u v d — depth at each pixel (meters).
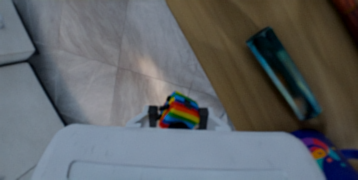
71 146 0.134
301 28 0.207
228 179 0.116
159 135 0.147
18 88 1.059
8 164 0.831
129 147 0.135
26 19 1.219
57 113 1.304
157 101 1.110
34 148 0.991
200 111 0.192
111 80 1.155
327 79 0.211
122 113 1.190
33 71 1.274
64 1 1.112
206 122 0.190
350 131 0.216
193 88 1.038
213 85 0.248
